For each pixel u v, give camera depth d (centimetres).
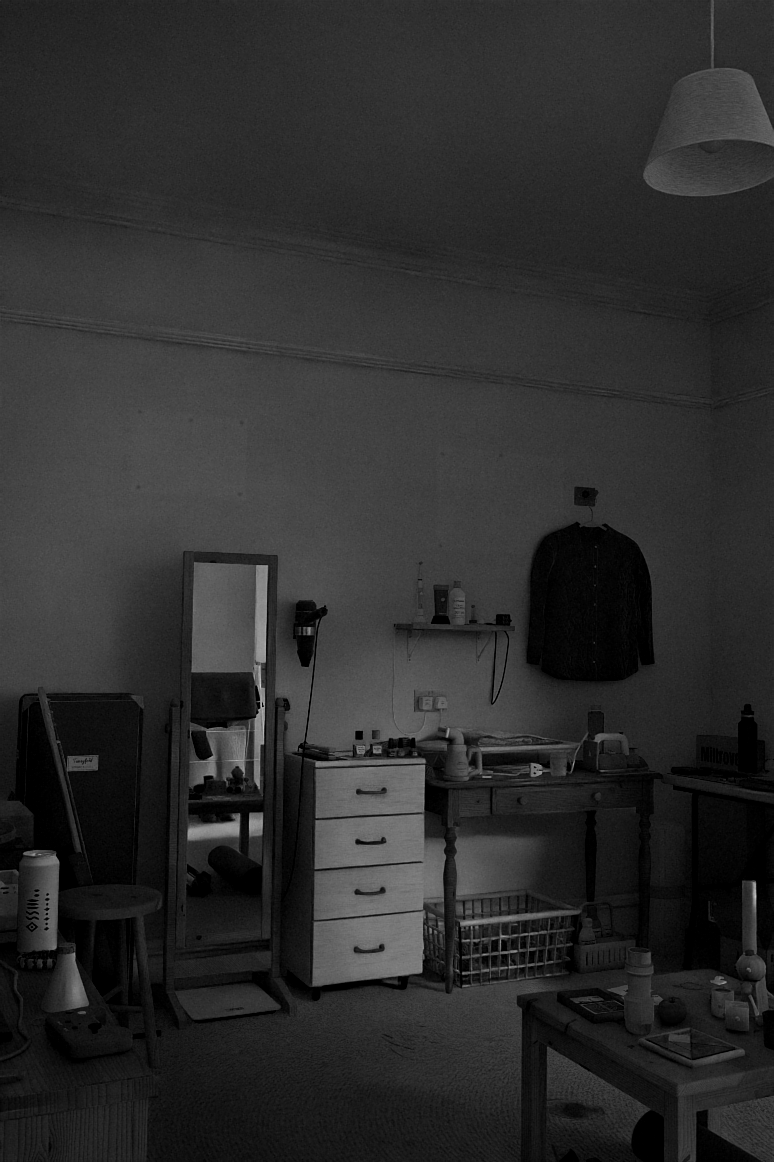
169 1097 300.7
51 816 363.1
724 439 500.8
